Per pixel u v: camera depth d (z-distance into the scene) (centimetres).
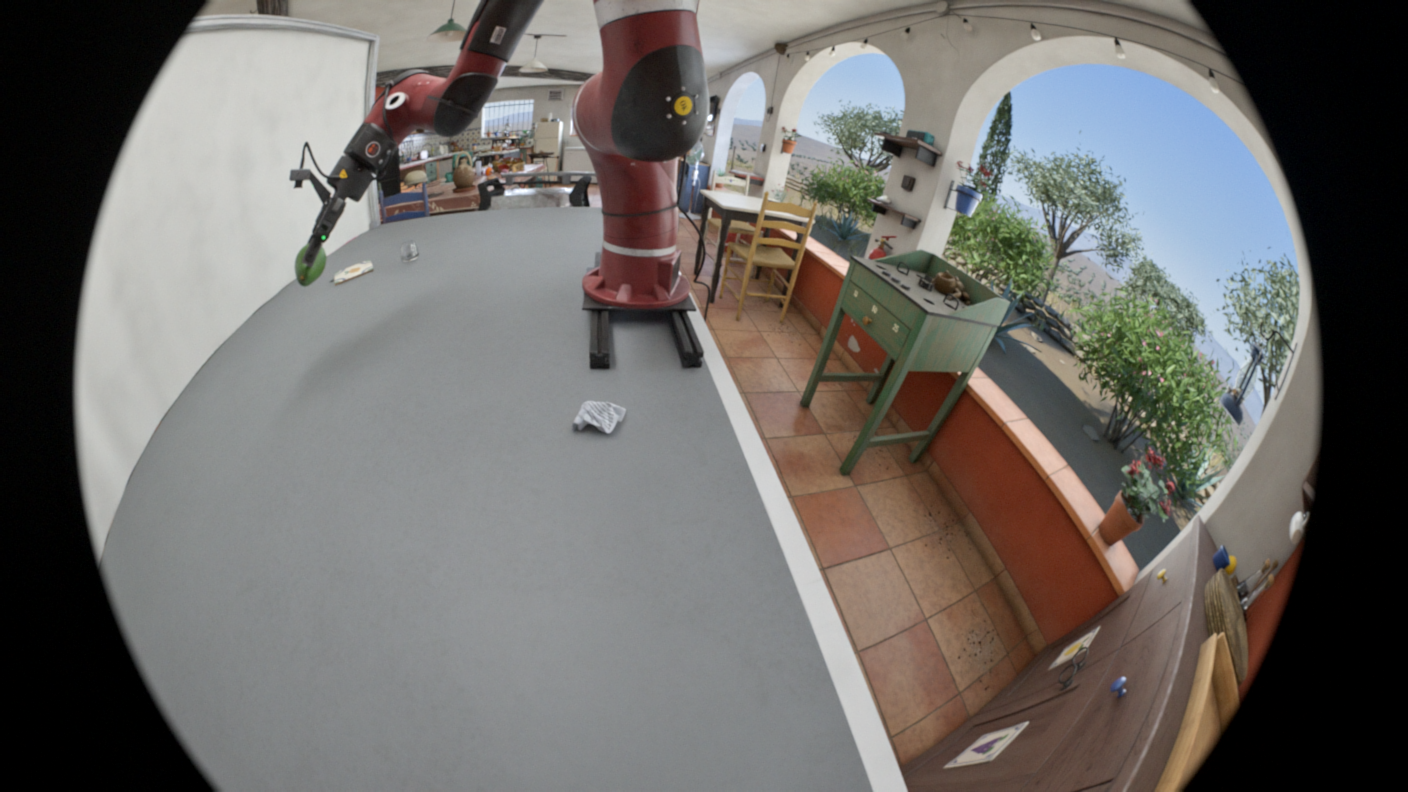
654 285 62.7
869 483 149.3
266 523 19.5
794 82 252.6
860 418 185.6
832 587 108.6
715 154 485.3
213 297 31.1
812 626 27.5
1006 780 19.1
